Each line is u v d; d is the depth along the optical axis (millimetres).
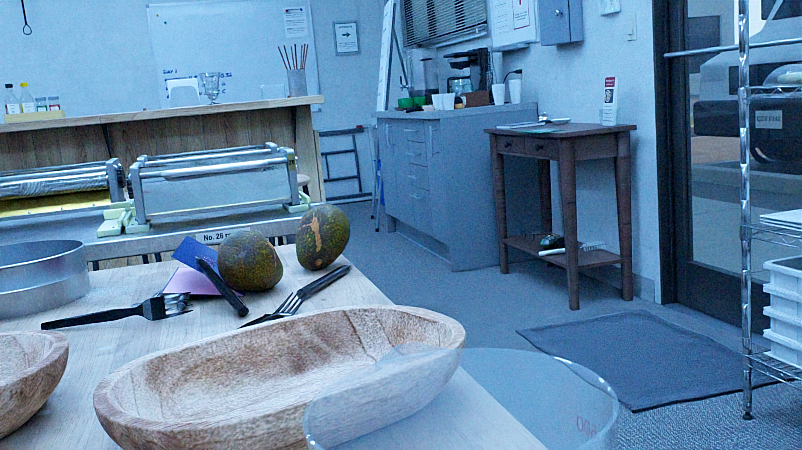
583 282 3880
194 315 874
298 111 3409
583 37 3747
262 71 7286
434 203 4496
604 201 3764
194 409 566
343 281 971
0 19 6657
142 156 1583
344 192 7559
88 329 856
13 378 552
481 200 4323
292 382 604
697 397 2390
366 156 7614
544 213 4200
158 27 6988
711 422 2237
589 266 3421
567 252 3393
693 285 3247
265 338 624
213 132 3327
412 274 4381
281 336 631
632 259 3584
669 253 3349
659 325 3106
